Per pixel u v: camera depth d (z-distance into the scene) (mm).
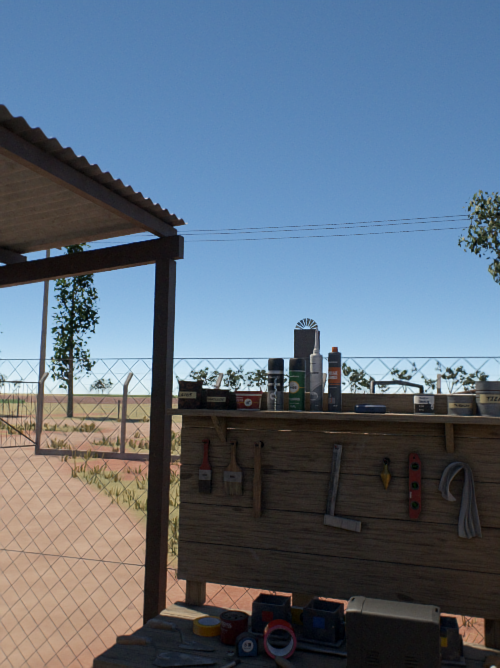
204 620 2268
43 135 1883
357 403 2336
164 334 2708
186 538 2509
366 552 2270
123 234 2905
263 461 2434
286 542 2372
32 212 2531
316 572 2322
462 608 2145
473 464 2180
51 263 2960
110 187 2325
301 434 2395
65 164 2073
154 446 2668
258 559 2401
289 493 2387
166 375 2690
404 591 2213
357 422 2329
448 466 2171
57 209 2554
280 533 2383
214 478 2495
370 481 2290
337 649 2085
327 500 2325
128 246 2827
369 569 2260
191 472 2531
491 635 2127
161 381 2689
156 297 2741
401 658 1759
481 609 2125
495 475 2153
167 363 2701
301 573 2340
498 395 2075
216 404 2411
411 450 2253
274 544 2387
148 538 2633
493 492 2149
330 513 2316
